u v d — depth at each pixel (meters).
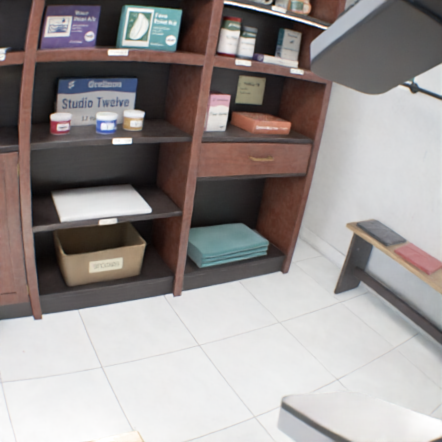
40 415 1.179
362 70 0.082
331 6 1.716
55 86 1.545
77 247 1.910
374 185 2.187
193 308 1.932
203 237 2.173
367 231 1.984
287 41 1.891
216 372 1.568
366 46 0.072
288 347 1.765
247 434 1.291
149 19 1.386
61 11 1.258
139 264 1.865
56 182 1.755
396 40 0.067
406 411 0.065
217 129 1.807
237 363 1.632
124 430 1.221
